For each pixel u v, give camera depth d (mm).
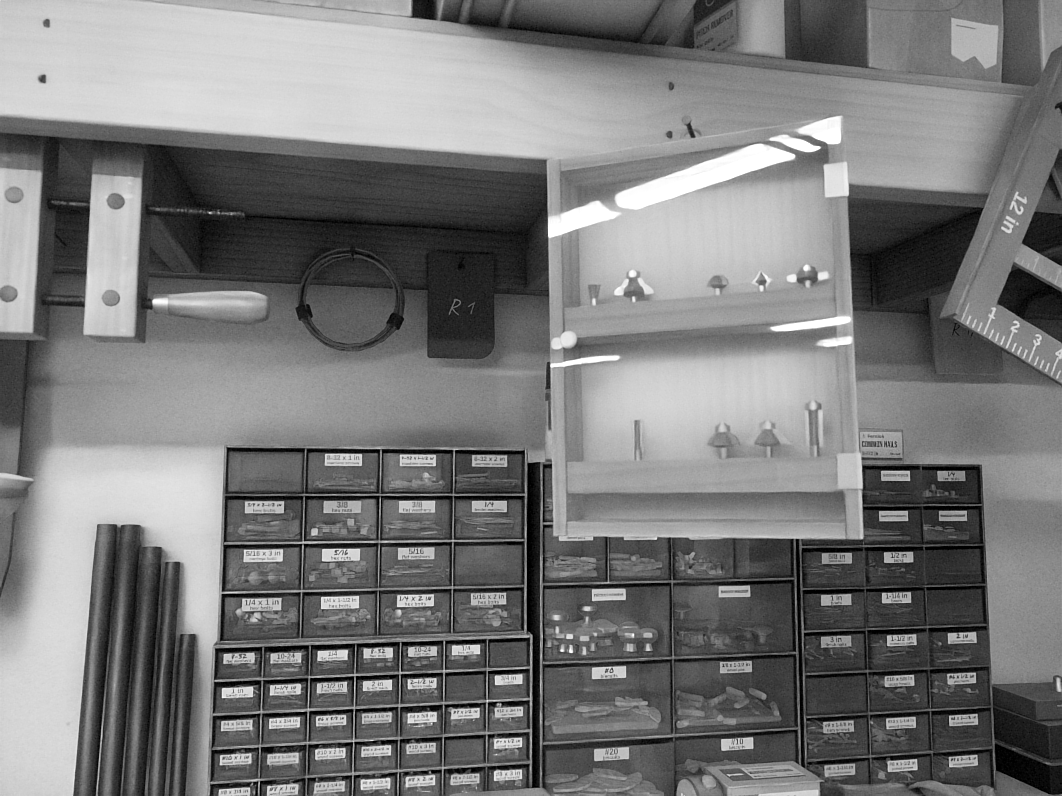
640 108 764
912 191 821
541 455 1340
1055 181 829
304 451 1245
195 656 1212
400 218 1255
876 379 1470
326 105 707
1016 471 1510
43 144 716
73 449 1205
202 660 1214
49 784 1161
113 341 739
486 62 738
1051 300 1511
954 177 823
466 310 1283
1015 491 1506
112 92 674
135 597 1181
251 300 743
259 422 1259
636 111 763
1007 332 765
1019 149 787
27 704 1164
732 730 1207
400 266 1283
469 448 1173
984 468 1497
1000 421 1513
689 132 718
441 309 1275
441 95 728
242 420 1254
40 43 666
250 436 1254
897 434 1338
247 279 1255
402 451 1233
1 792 1149
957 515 1305
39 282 712
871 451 1325
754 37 795
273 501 1112
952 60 846
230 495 1105
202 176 1084
